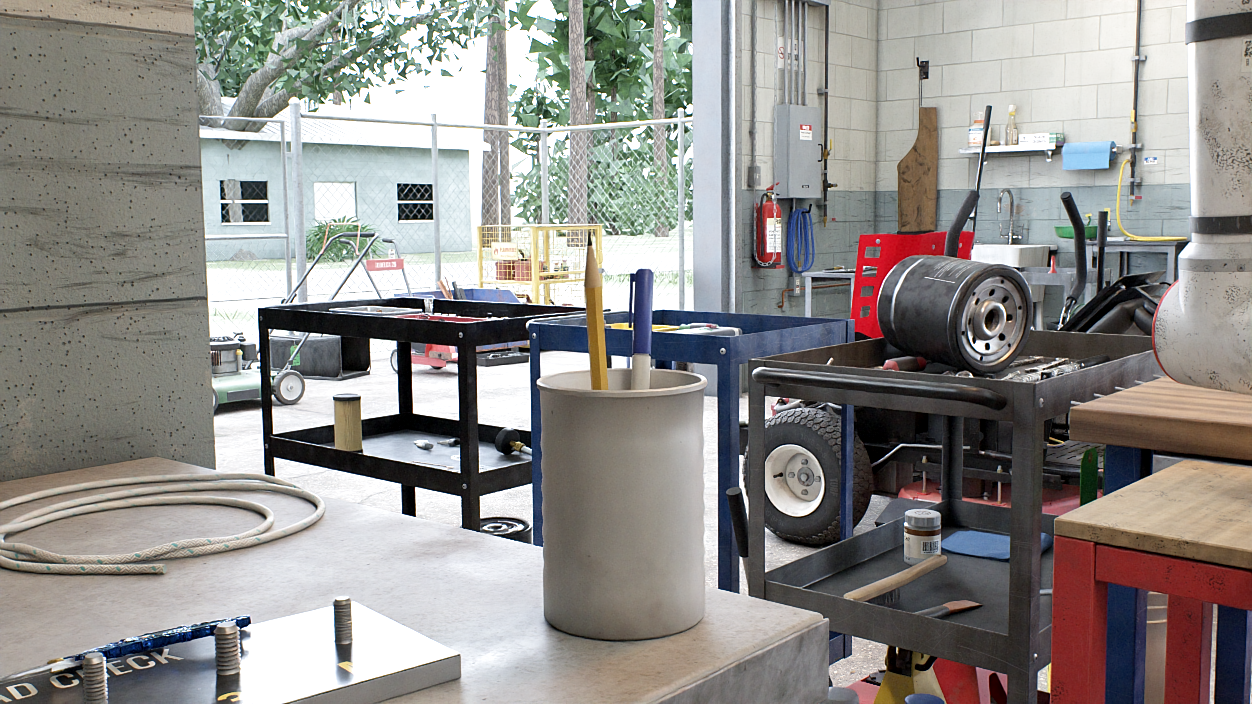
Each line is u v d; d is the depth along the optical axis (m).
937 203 8.144
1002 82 7.783
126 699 0.441
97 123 0.896
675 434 0.520
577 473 0.519
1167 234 7.216
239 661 0.470
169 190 0.941
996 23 7.775
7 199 0.852
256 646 0.493
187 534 0.708
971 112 7.934
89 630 0.545
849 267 8.231
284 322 3.112
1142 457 1.434
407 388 3.563
